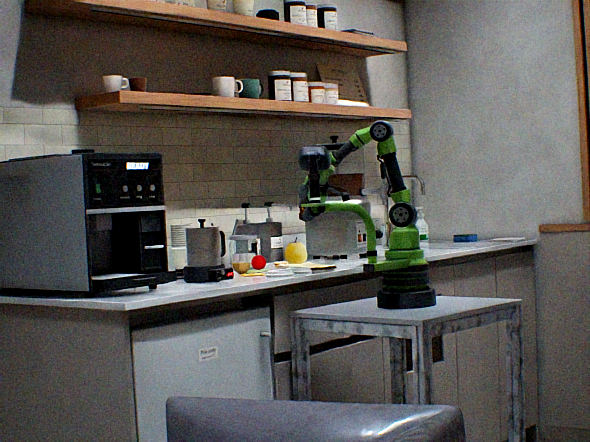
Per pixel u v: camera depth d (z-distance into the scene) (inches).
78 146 127.05
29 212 110.18
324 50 168.61
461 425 78.95
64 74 125.60
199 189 144.64
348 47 166.31
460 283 154.27
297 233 162.47
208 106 134.01
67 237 106.29
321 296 125.93
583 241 169.89
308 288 126.90
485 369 160.46
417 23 188.44
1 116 117.66
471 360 156.73
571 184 171.30
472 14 181.21
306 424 82.00
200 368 108.39
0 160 117.47
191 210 143.24
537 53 173.82
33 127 121.43
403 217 117.92
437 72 186.41
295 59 163.32
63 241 106.74
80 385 104.60
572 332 171.90
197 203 144.25
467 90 182.77
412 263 117.08
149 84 137.39
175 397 89.62
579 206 170.60
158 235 113.44
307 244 151.44
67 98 125.95
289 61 162.06
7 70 118.61
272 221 149.48
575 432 172.42
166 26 137.02
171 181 140.19
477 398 158.19
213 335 110.16
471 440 156.48
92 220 108.18
